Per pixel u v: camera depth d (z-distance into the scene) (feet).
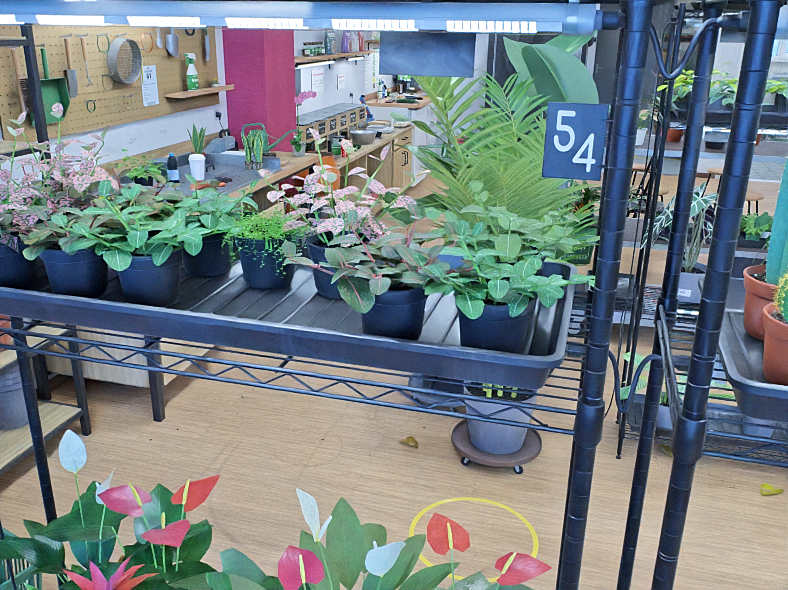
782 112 8.833
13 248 2.838
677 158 33.142
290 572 3.321
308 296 2.979
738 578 8.066
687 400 2.060
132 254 2.789
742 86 1.763
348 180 20.859
